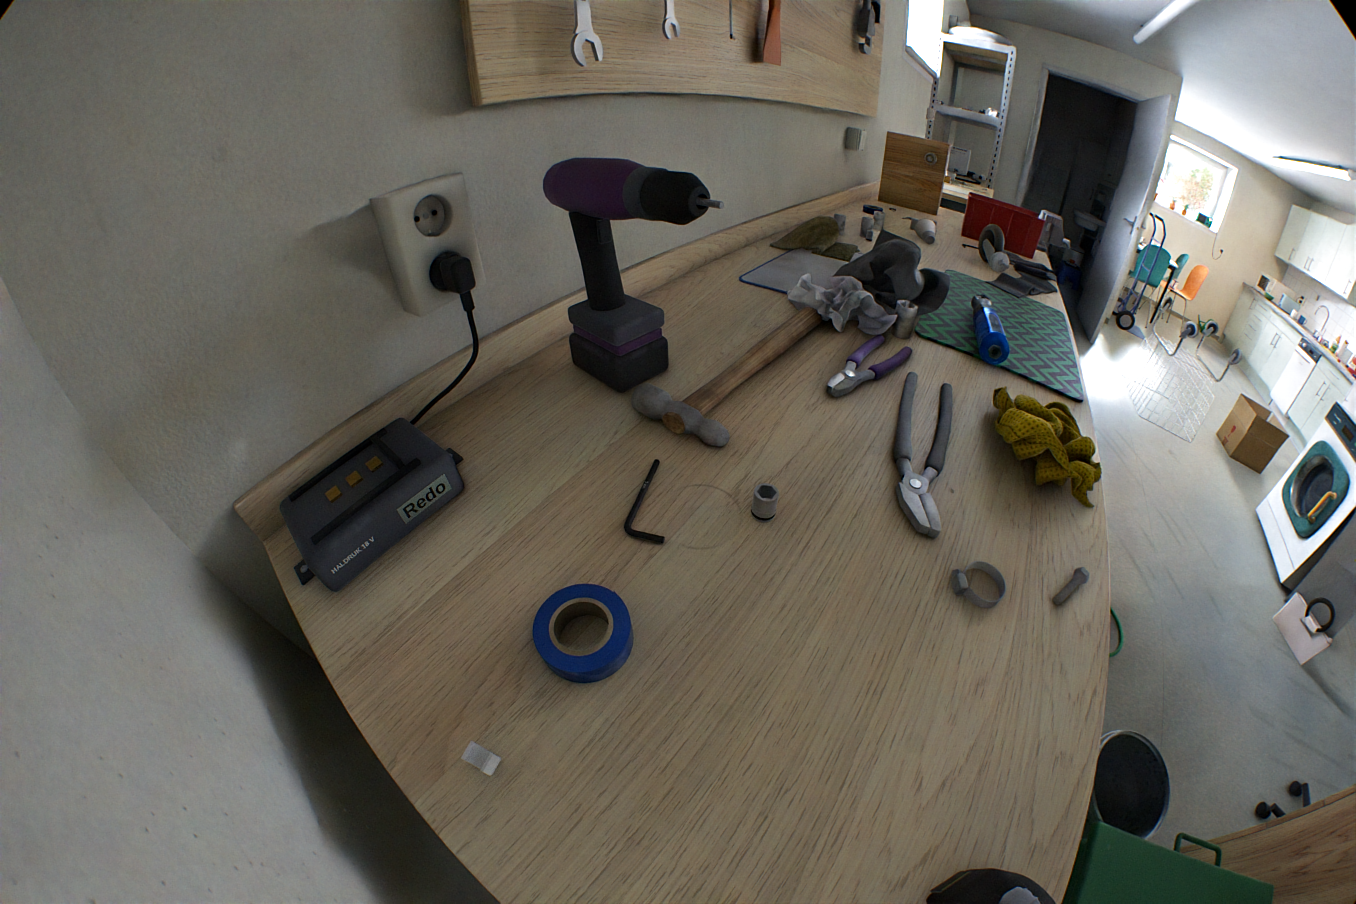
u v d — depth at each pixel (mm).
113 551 150
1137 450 1693
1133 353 2549
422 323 416
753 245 864
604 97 450
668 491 372
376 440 348
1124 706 864
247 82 172
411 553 329
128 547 170
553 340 563
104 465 179
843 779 208
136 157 132
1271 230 1956
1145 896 264
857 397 463
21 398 91
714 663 266
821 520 345
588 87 397
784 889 167
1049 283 821
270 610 366
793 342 529
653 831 194
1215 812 510
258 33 154
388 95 270
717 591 303
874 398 462
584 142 466
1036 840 158
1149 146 1597
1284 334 1864
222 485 292
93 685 82
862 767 211
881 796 198
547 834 191
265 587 355
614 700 249
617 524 348
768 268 748
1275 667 720
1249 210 2089
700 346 546
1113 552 1273
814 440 414
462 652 270
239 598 328
